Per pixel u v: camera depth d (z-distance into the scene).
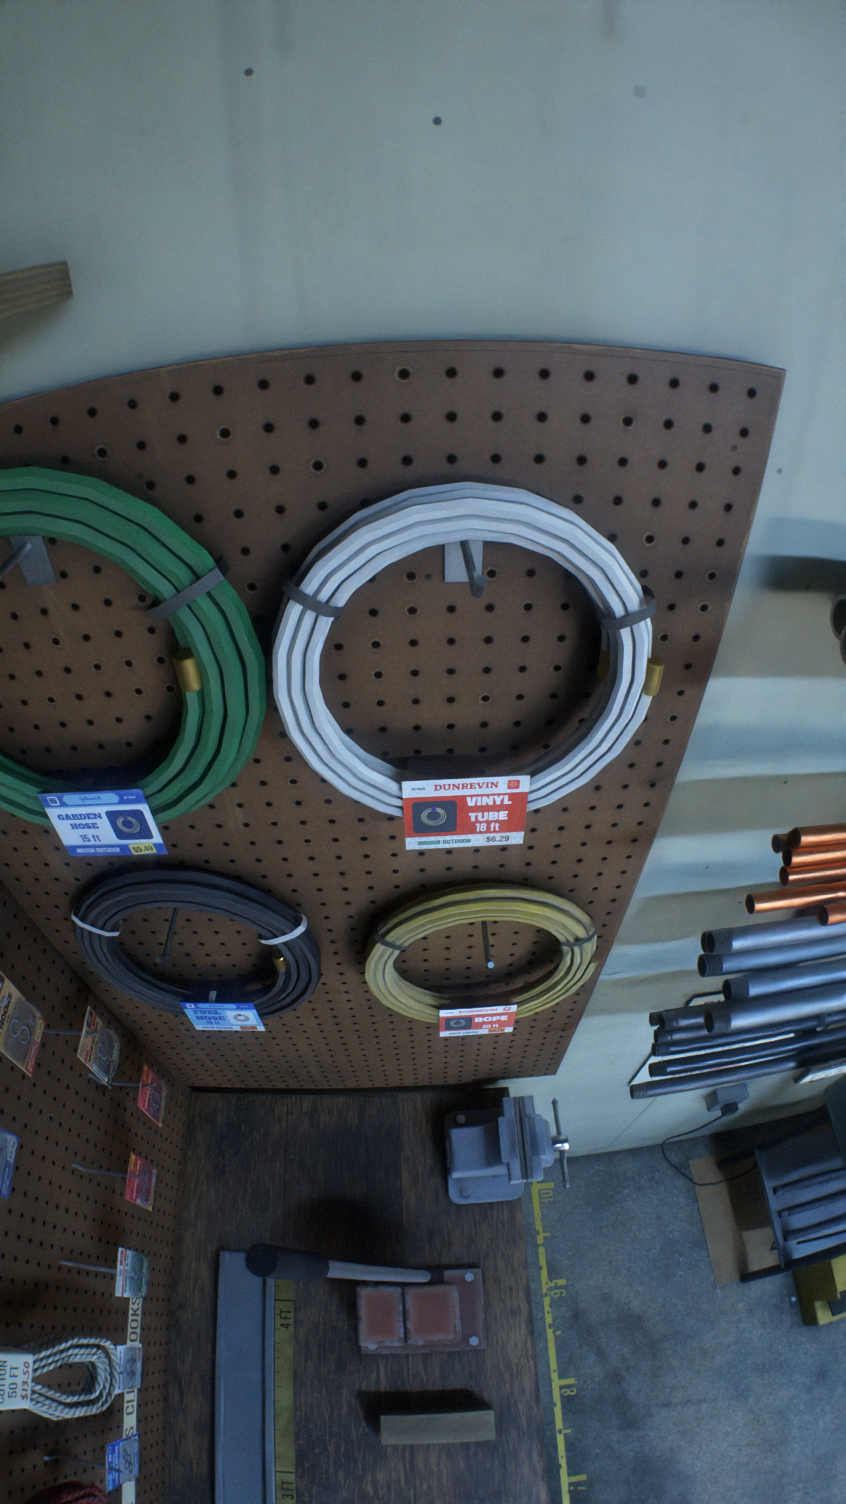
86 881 0.613
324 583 0.357
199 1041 0.913
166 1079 1.008
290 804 0.544
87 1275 0.619
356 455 0.341
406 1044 0.933
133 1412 0.598
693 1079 0.718
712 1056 0.737
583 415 0.328
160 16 0.166
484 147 0.237
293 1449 0.663
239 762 0.450
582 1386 1.283
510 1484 0.621
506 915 0.610
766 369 0.302
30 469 0.296
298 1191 0.985
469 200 0.258
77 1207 0.644
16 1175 0.541
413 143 0.235
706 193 0.248
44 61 0.169
